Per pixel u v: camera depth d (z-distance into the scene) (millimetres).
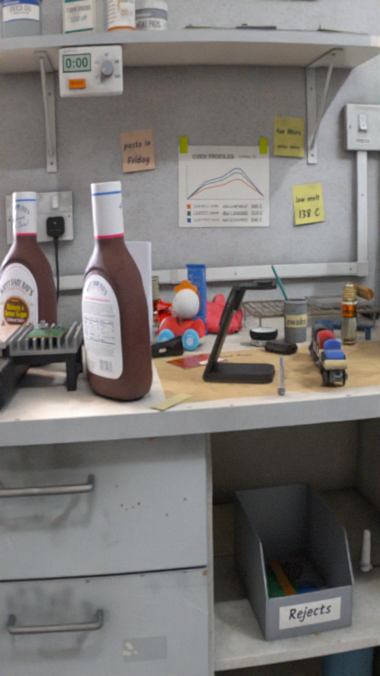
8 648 873
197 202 1424
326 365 870
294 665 1460
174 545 877
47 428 810
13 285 1060
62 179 1385
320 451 1492
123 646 892
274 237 1456
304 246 1467
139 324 840
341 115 1432
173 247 1434
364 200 1451
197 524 876
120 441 847
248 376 920
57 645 881
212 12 1367
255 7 1375
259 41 1174
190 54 1271
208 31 1161
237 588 1133
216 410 831
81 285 1408
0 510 842
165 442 854
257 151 1422
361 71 1422
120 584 877
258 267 1446
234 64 1379
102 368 867
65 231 1387
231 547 1267
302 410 844
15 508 844
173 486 864
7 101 1346
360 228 1459
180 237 1433
